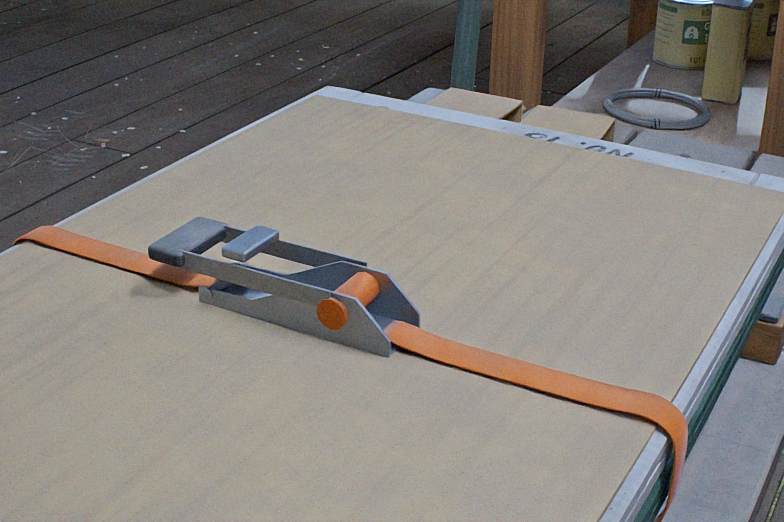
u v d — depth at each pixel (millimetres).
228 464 645
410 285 843
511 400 710
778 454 884
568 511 614
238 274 782
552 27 3217
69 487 621
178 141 2344
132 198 974
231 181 1011
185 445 660
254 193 988
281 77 2737
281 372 734
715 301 831
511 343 772
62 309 799
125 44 2978
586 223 948
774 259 948
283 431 676
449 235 921
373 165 1051
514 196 995
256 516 605
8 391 704
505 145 1105
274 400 705
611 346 771
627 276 864
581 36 3137
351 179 1020
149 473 635
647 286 850
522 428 684
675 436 687
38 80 2703
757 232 941
